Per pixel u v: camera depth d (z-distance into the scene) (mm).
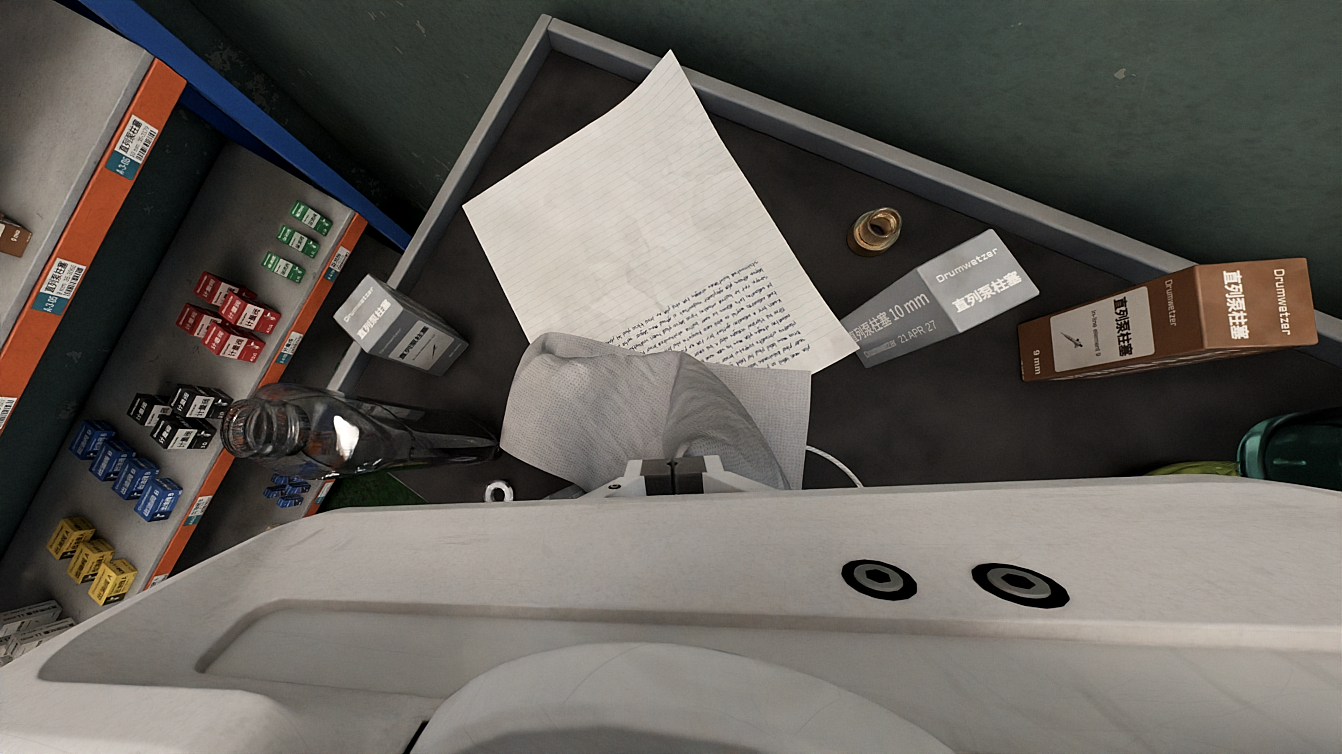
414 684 53
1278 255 236
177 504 960
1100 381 264
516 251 354
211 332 865
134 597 71
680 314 321
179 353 990
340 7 551
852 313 273
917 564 56
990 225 283
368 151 1143
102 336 1015
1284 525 52
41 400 982
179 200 1002
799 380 297
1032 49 216
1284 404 244
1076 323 235
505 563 72
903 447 284
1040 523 60
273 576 80
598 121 346
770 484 211
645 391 318
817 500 76
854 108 296
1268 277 177
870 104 287
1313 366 243
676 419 201
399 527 93
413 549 82
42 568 1036
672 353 312
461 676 53
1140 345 204
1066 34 204
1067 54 210
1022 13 206
